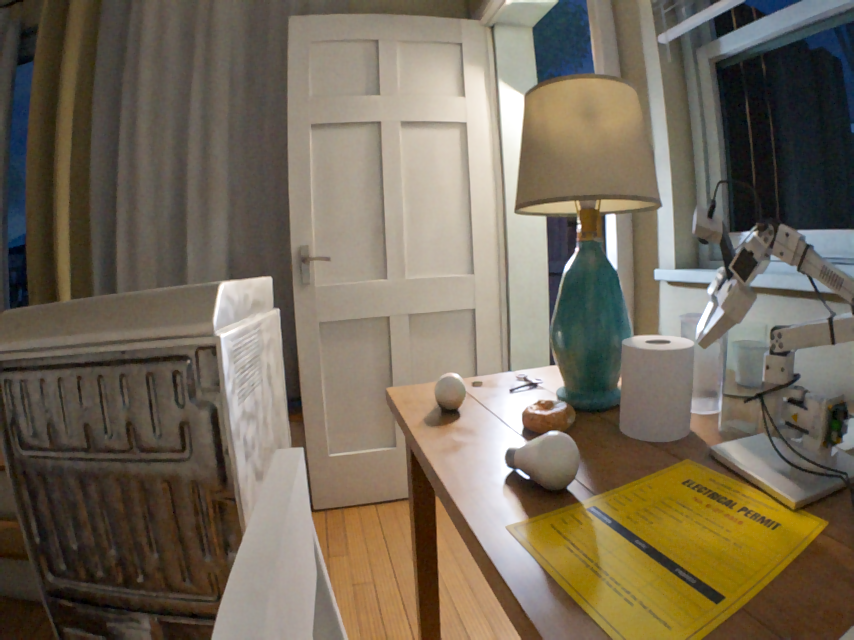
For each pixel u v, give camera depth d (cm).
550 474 46.9
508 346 225.9
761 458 44.6
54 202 164.6
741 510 37.6
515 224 217.5
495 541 40.6
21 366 83.1
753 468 42.9
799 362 71.8
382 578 157.4
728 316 47.8
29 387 82.6
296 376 218.9
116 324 85.0
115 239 190.0
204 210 200.8
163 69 192.1
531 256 221.1
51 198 174.2
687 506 40.8
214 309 88.6
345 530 191.0
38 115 159.8
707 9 82.1
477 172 210.3
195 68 193.4
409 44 198.3
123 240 192.0
